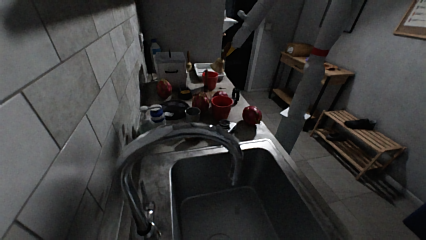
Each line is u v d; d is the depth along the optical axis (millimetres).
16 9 197
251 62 2792
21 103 192
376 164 1667
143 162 598
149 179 546
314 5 2245
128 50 737
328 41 775
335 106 2090
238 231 656
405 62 1434
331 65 1878
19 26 199
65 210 246
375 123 1634
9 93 179
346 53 1901
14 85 185
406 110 1456
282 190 608
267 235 649
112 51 523
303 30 2464
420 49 1342
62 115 260
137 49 959
